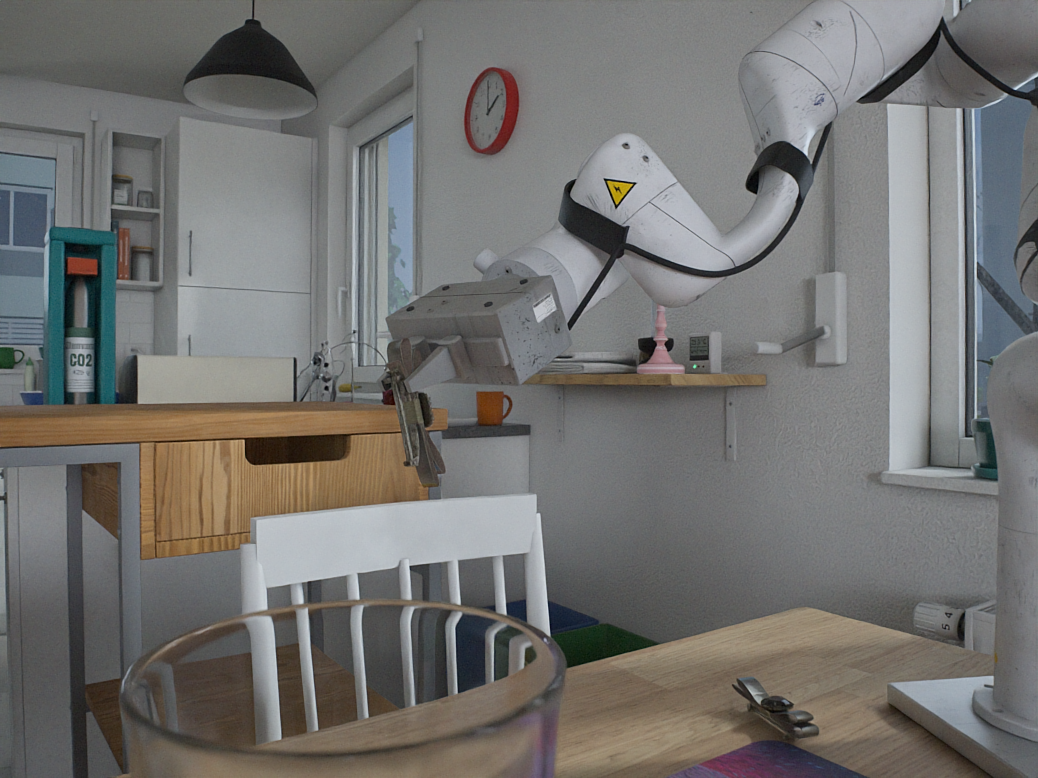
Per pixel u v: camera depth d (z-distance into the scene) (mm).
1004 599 621
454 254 2683
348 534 931
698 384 1508
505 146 2426
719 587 1723
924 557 1342
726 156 1708
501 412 2285
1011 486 616
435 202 2795
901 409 1419
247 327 3586
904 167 1427
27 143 3637
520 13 2359
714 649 855
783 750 612
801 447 1552
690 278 601
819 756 601
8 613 1726
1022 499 605
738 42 1677
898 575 1381
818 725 660
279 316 3668
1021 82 645
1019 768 538
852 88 604
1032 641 595
